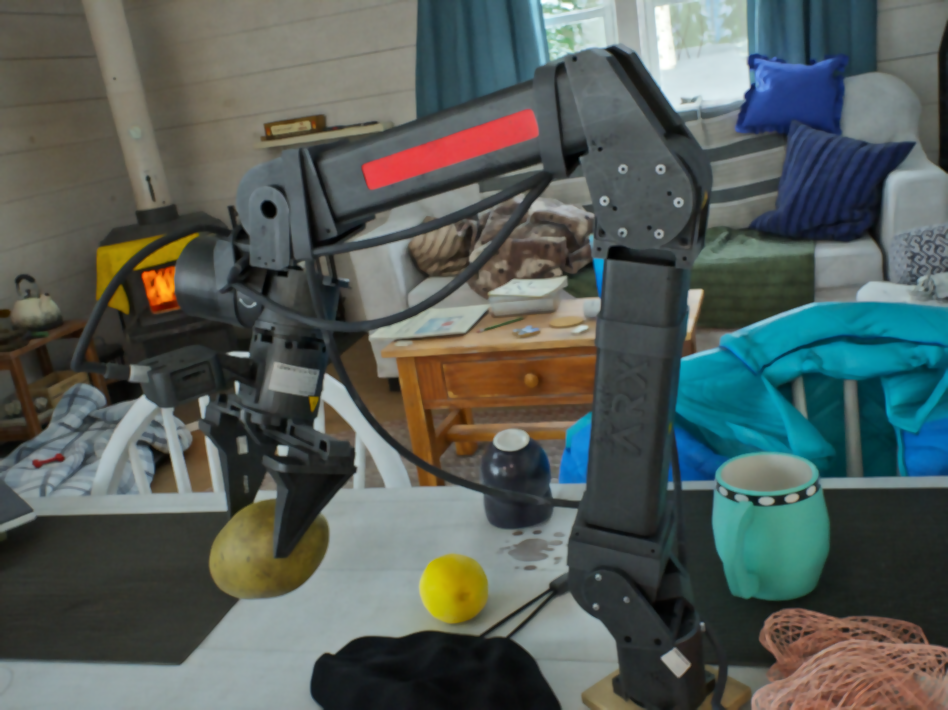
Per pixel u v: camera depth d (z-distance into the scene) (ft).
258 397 2.166
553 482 9.200
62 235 14.519
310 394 2.200
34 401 12.663
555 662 2.455
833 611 2.470
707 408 3.399
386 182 1.966
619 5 13.456
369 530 3.363
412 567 3.055
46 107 14.392
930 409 3.042
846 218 10.862
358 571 3.088
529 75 13.747
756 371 3.362
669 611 2.141
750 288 10.879
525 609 2.716
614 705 2.198
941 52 12.141
